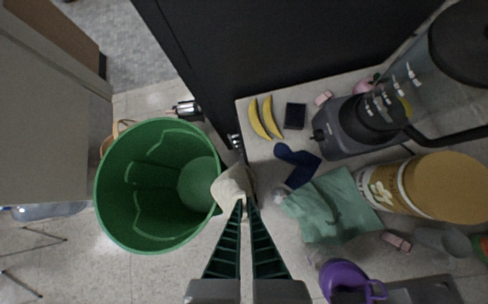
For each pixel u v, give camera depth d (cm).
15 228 162.6
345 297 29.0
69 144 128.1
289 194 53.4
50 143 115.7
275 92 62.7
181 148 122.5
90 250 148.0
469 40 20.2
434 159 31.4
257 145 58.6
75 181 126.4
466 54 19.9
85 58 171.7
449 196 29.7
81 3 234.2
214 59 46.9
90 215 155.9
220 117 82.6
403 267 45.2
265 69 55.1
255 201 57.9
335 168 53.5
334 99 45.3
